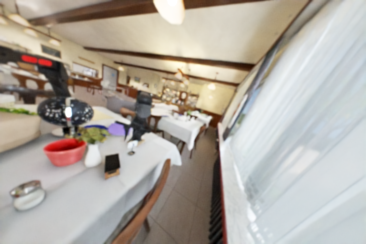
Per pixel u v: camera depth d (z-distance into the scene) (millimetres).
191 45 2055
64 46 4443
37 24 3345
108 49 4098
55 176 307
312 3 718
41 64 403
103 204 275
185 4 1106
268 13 1046
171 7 851
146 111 358
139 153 531
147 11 1368
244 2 918
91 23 2394
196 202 959
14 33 3401
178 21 906
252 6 1027
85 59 5205
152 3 1219
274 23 1129
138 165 448
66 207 248
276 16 1052
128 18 1802
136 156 501
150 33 2068
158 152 591
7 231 191
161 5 818
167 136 2300
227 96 4656
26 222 208
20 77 1343
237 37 1488
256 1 883
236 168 903
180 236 687
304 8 731
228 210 488
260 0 867
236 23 1268
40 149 382
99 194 295
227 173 787
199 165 1562
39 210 230
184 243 660
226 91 4638
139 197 447
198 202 965
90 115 521
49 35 3685
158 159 528
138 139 596
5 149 314
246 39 1474
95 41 3637
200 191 1095
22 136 337
